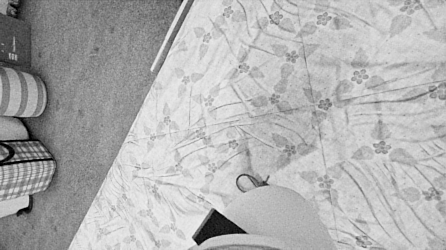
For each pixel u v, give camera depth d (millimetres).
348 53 121
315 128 131
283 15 137
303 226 59
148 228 203
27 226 1455
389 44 113
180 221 184
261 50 144
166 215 194
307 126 133
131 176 209
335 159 127
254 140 149
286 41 137
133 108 941
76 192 1171
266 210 70
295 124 136
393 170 117
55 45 1199
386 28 113
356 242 125
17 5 1377
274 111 141
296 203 74
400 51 111
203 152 169
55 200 1274
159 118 188
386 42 113
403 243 115
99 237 236
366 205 121
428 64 107
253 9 144
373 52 117
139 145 202
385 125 117
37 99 1205
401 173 115
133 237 212
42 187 1244
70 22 1124
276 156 143
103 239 233
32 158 1146
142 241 206
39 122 1318
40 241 1382
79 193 1158
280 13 138
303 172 135
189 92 171
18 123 1336
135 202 211
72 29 1119
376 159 120
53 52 1211
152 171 196
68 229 1224
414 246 113
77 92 1125
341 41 123
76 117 1139
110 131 1019
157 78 196
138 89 922
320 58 129
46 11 1225
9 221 1584
